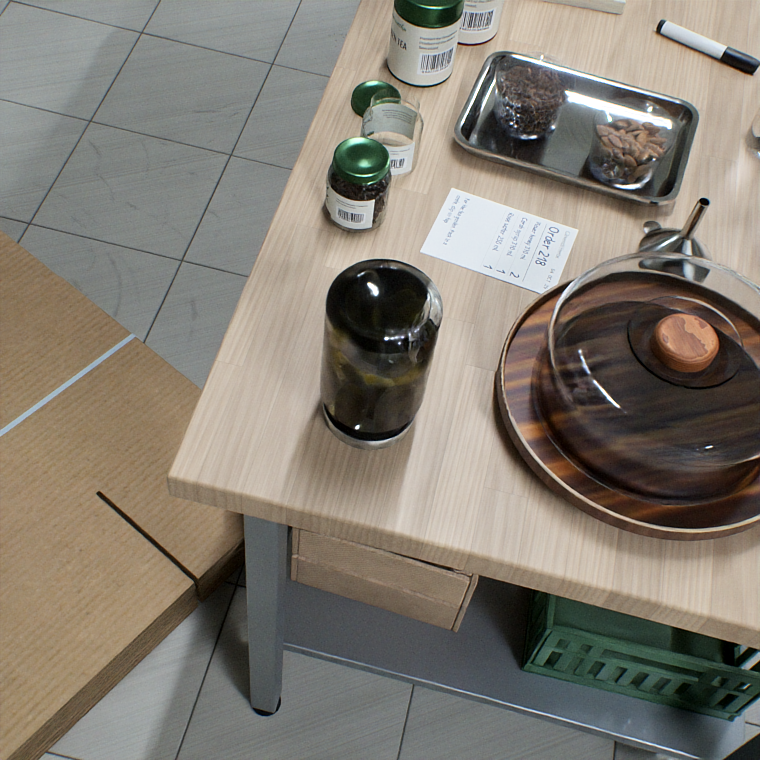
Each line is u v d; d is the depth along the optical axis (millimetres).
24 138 2354
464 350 1043
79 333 1940
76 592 1658
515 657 1526
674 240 1095
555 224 1149
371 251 1108
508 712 1708
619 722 1486
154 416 1851
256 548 1165
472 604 1567
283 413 984
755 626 901
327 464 956
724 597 913
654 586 914
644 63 1317
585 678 1487
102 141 2369
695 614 906
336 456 962
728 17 1381
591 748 1687
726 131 1257
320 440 970
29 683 1574
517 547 924
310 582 1550
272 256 1093
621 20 1363
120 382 1886
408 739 1671
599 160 1186
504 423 974
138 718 1657
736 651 1528
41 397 1855
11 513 1726
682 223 1166
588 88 1265
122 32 2584
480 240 1127
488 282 1096
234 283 2168
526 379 1001
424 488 950
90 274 2151
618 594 911
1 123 2374
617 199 1177
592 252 1131
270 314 1049
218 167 2353
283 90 2515
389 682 1719
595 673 1515
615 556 927
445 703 1707
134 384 1886
